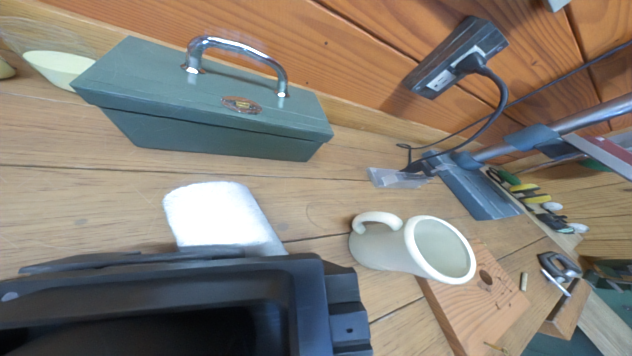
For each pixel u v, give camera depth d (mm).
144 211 143
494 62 294
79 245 117
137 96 119
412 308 184
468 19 218
